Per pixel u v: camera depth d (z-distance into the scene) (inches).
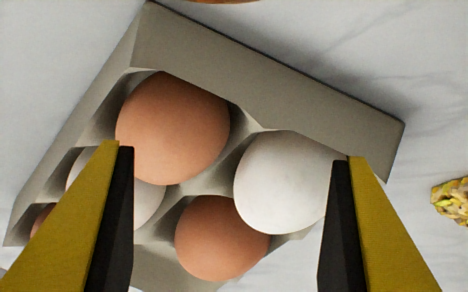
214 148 14.01
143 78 14.99
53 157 17.16
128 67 13.21
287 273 20.64
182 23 13.67
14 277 3.77
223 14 13.57
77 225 4.10
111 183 4.46
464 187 15.63
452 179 15.95
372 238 4.16
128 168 4.58
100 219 4.19
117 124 14.42
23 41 15.29
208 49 13.71
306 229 16.26
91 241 4.00
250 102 13.72
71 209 4.20
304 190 14.11
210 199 16.71
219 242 16.39
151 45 13.34
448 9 12.49
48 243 3.97
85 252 3.94
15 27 15.01
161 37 13.45
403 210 17.20
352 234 4.24
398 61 13.61
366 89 14.34
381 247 4.10
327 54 13.83
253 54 14.00
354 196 4.46
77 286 3.74
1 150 18.67
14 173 19.41
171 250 20.38
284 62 14.22
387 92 14.29
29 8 14.51
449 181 16.00
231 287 21.99
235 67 13.80
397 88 14.15
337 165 4.72
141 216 16.15
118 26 14.38
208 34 13.79
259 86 13.87
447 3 12.39
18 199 19.77
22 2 14.42
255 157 14.44
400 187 16.54
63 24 14.66
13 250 22.95
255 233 16.58
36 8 14.47
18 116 17.39
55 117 17.12
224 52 13.81
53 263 3.86
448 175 15.87
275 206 14.36
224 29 13.86
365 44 13.45
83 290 3.81
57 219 4.13
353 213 4.38
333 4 12.88
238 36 13.93
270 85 13.95
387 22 12.95
